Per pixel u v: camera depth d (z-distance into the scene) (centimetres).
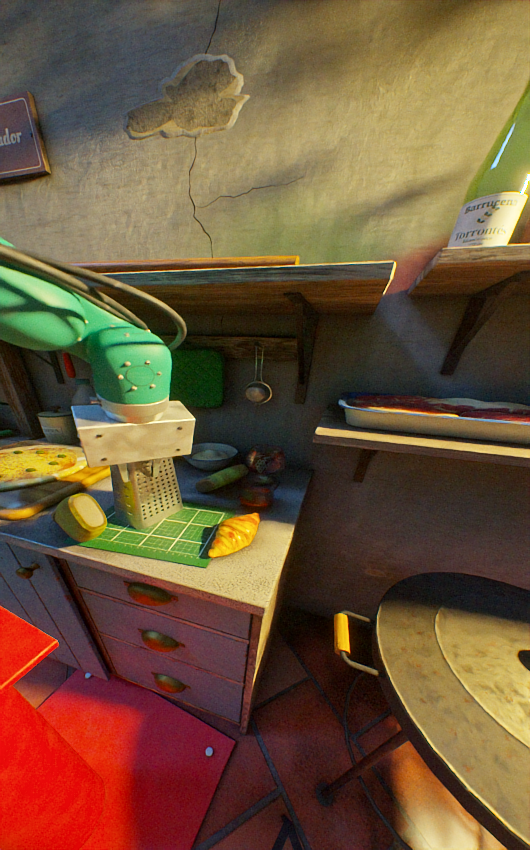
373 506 80.0
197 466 71.5
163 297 46.1
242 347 66.4
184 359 69.0
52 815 45.8
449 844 60.7
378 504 79.2
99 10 47.2
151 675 74.1
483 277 39.7
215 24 44.3
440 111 42.2
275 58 44.3
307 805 65.2
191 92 48.8
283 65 44.4
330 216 51.7
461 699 38.4
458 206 46.5
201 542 46.4
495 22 37.3
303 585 106.2
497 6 36.7
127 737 74.7
